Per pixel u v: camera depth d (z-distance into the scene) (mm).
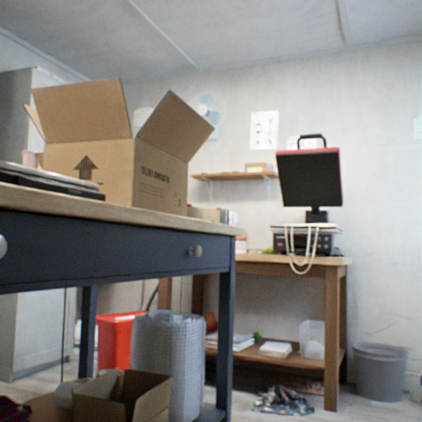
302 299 3000
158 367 1247
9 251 615
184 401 1262
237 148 3293
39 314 2757
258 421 2119
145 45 3109
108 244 832
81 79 3702
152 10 2645
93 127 973
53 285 700
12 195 585
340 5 2499
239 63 3327
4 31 2943
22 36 3039
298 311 3004
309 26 2767
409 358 2701
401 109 2843
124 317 2231
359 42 2954
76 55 3315
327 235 2327
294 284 3031
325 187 2598
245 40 2983
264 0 2497
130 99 3739
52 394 1421
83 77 3704
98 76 3714
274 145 3172
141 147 977
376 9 2548
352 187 2927
